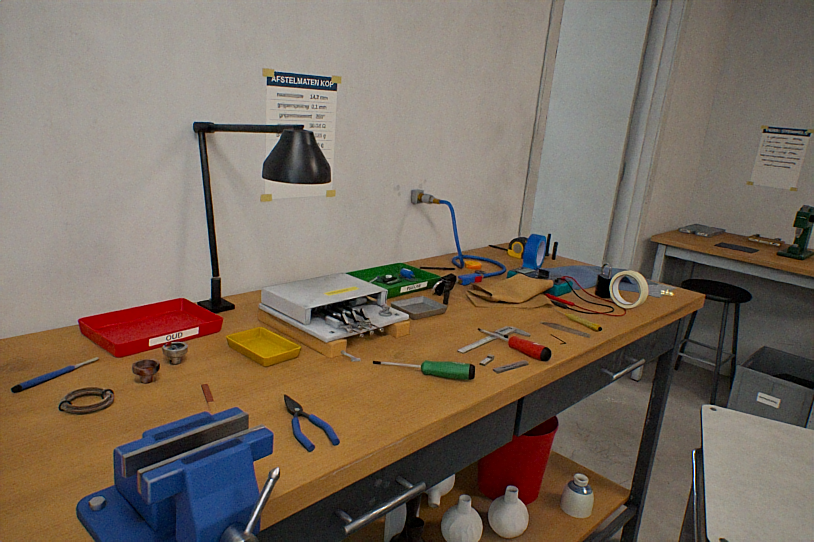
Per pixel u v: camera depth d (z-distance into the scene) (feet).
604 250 10.652
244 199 4.860
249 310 4.630
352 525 2.961
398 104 5.776
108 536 2.255
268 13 4.610
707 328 11.901
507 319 4.923
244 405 3.295
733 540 2.735
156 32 4.083
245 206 4.883
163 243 4.480
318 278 4.674
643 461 6.564
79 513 2.369
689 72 10.228
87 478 2.626
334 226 5.596
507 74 6.829
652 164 10.050
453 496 6.451
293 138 3.550
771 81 10.620
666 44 9.633
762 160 10.869
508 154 7.229
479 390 3.693
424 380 3.757
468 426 3.757
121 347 3.678
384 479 3.283
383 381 3.698
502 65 6.727
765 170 10.859
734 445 3.516
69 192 3.954
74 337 3.933
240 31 4.490
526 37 6.901
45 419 3.026
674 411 10.179
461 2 6.029
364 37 5.297
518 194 7.593
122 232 4.252
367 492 3.206
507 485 6.300
